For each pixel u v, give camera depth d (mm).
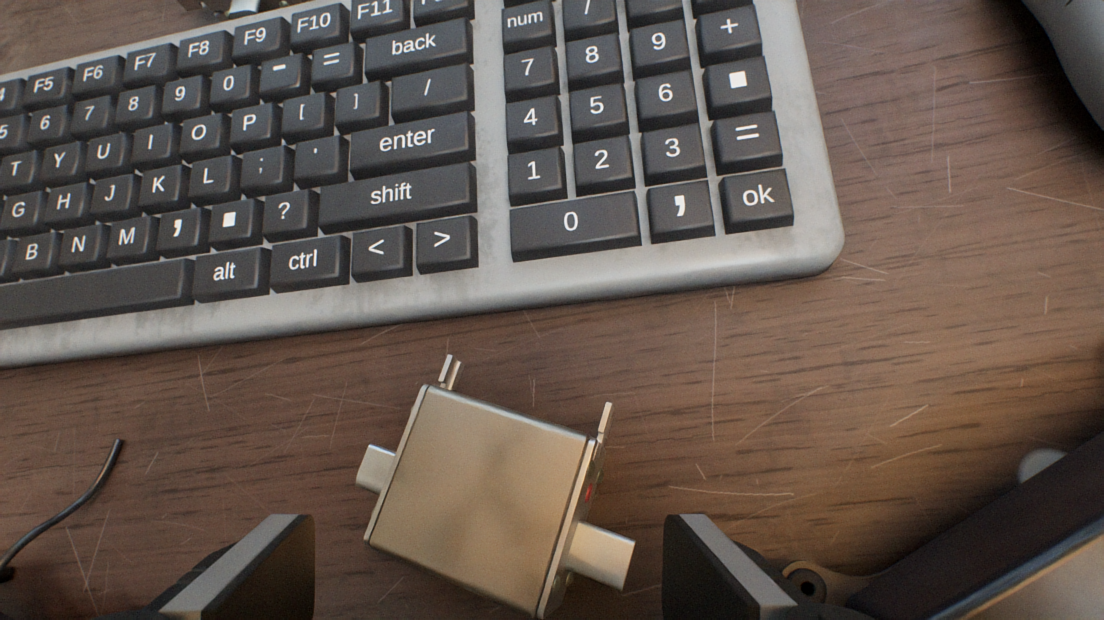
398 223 191
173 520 192
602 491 166
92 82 232
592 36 192
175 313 202
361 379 193
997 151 171
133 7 281
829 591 135
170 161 216
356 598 172
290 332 198
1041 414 148
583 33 191
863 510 150
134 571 190
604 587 158
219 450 197
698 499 160
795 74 175
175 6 275
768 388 164
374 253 183
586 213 171
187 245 201
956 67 181
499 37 202
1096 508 99
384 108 201
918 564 126
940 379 156
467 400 151
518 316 188
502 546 138
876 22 192
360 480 164
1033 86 174
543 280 175
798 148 169
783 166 168
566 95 190
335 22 212
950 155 173
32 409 220
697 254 167
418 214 186
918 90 182
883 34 190
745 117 168
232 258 195
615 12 188
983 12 185
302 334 201
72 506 192
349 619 170
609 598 157
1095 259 156
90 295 204
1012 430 148
